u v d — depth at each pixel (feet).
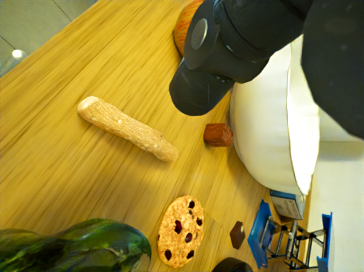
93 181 0.499
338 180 1.763
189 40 0.253
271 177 0.922
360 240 1.453
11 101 0.380
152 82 0.646
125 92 0.570
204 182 0.866
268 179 0.947
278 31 0.176
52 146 0.431
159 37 0.670
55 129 0.436
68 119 0.456
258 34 0.182
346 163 1.814
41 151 0.416
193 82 0.258
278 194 1.481
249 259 1.230
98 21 0.510
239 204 1.128
